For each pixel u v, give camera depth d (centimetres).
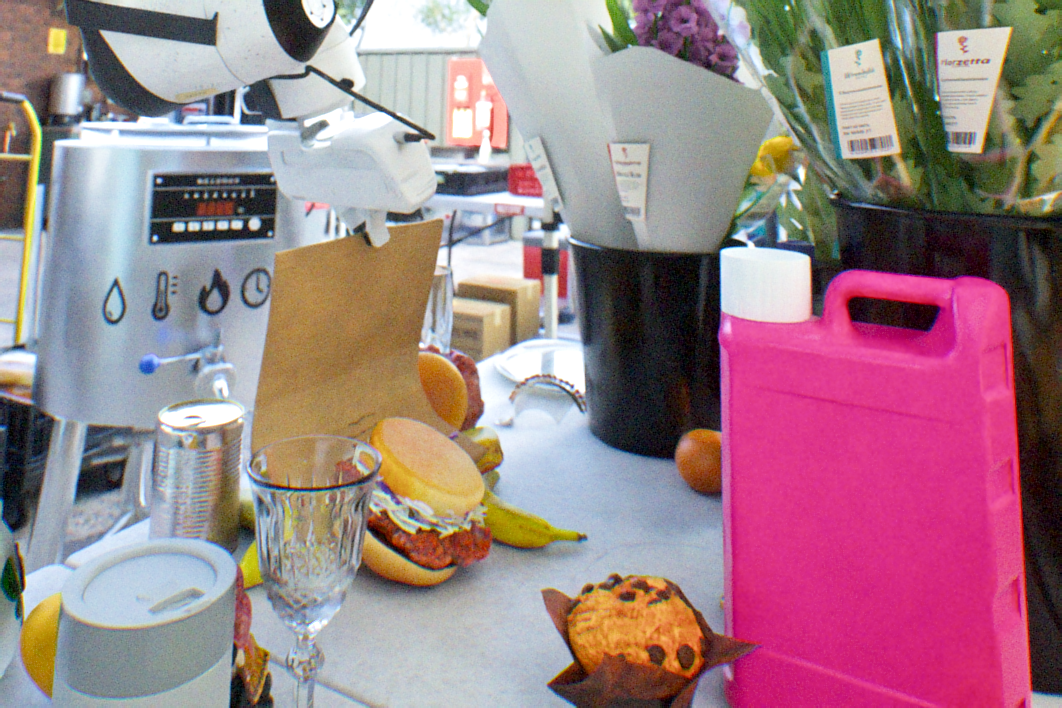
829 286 57.9
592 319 100.9
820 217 93.1
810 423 54.3
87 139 197.8
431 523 66.6
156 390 178.7
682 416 95.6
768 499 54.9
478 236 751.1
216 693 44.4
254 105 79.3
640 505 84.0
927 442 50.9
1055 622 57.5
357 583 68.7
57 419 181.0
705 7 101.1
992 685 47.8
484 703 55.0
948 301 53.3
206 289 184.4
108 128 192.8
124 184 183.9
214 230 185.0
